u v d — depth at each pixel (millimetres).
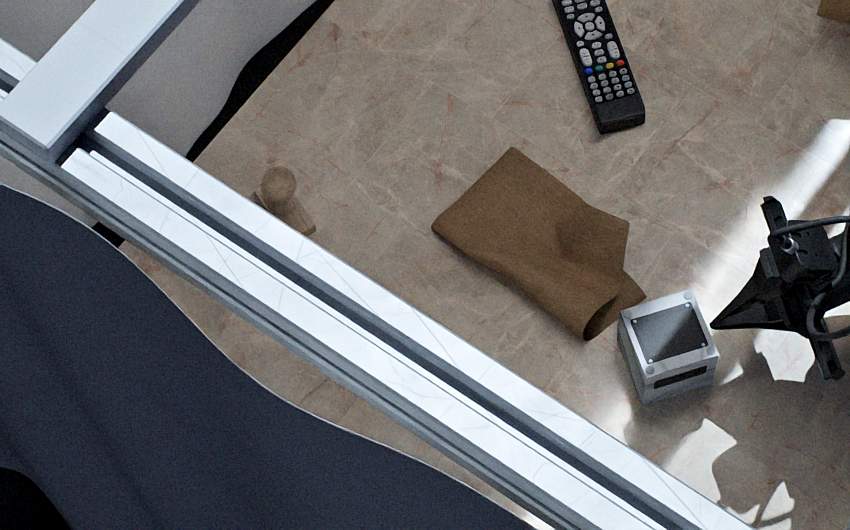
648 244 1827
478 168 1872
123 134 929
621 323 1735
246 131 1903
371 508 946
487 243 1815
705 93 1895
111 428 1234
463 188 1863
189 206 921
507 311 1804
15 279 1055
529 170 1851
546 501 846
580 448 848
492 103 1903
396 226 1849
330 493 955
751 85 1896
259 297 888
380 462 875
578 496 838
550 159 1872
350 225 1852
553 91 1905
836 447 1730
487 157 1876
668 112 1888
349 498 947
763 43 1916
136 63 938
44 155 920
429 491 880
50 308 1061
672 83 1902
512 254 1796
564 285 1774
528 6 1949
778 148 1864
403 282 1823
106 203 917
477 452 854
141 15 939
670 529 839
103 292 990
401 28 1946
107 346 1074
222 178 1882
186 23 1763
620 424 1750
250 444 989
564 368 1776
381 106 1908
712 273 1810
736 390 1758
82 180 919
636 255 1823
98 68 927
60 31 1580
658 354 1704
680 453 1735
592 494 838
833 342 1774
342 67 1929
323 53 1938
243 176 1881
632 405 1757
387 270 1829
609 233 1774
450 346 872
